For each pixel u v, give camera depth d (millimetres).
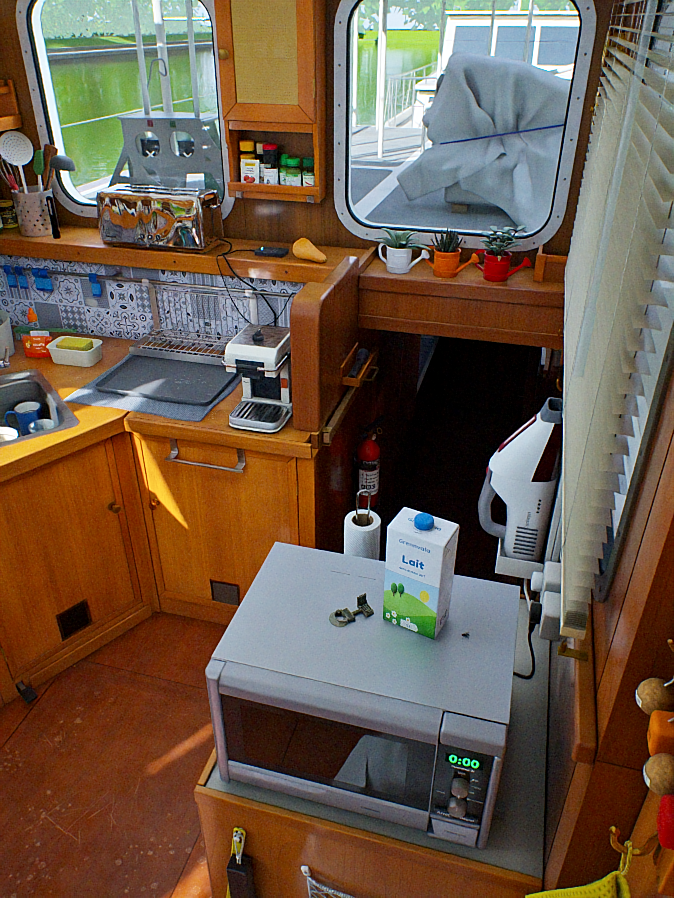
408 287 2184
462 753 971
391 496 3607
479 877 1060
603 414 775
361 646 1082
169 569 2407
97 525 2202
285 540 2196
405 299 2219
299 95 2122
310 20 2012
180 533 2304
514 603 1163
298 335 1879
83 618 2296
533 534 1494
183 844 1820
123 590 2383
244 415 2036
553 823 1032
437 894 1123
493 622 1126
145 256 2366
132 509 2278
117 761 2021
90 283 2525
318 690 1013
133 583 2400
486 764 969
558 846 958
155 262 2367
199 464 2081
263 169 2335
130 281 2476
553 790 1083
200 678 2276
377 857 1115
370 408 2722
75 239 2521
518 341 2181
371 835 1095
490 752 950
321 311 1854
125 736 2092
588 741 790
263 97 2159
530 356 4616
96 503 2168
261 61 2109
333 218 2403
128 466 2202
